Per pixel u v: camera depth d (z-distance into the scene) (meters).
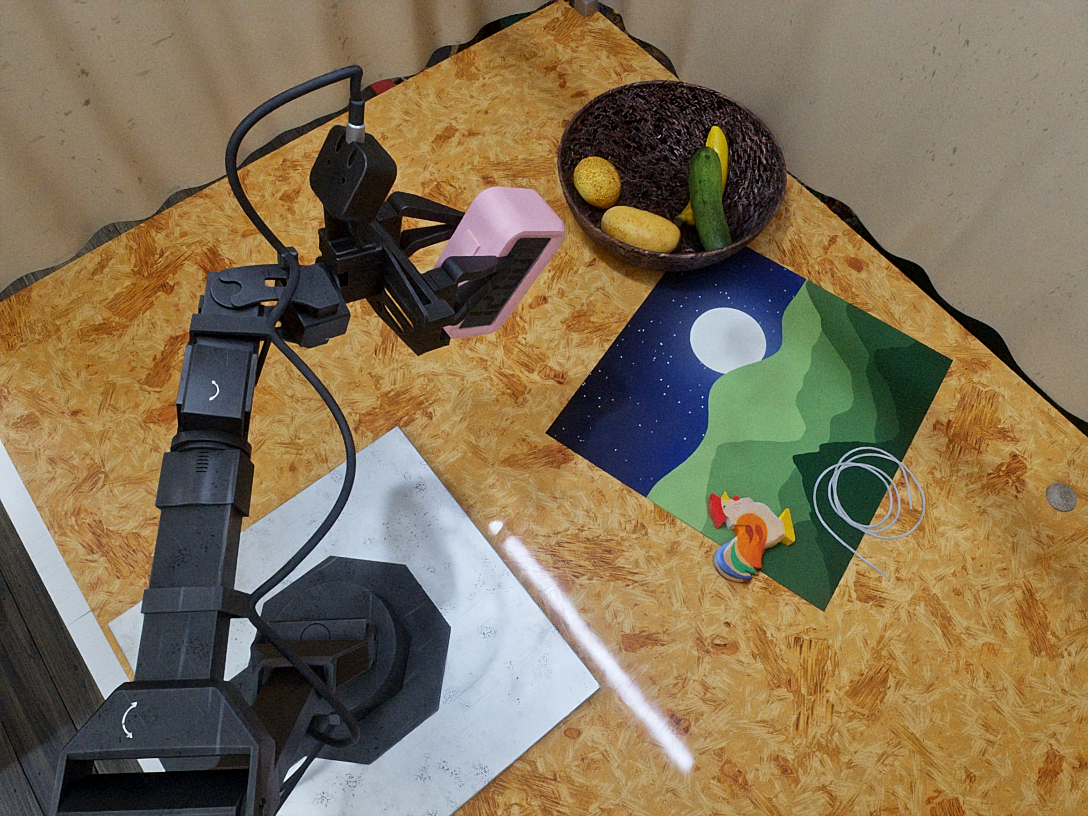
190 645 0.398
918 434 0.930
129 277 0.995
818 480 0.896
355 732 0.494
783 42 0.993
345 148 0.459
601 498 0.887
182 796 0.365
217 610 0.406
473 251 0.589
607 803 0.756
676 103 1.062
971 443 0.927
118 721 0.376
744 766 0.772
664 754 0.775
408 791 0.743
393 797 0.740
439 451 0.906
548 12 1.221
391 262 0.517
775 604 0.841
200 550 0.420
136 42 0.850
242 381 0.435
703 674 0.809
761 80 1.067
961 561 0.866
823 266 1.029
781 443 0.918
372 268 0.528
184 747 0.371
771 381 0.952
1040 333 0.922
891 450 0.918
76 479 0.880
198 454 0.438
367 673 0.710
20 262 0.974
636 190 1.071
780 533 0.849
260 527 0.848
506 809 0.751
